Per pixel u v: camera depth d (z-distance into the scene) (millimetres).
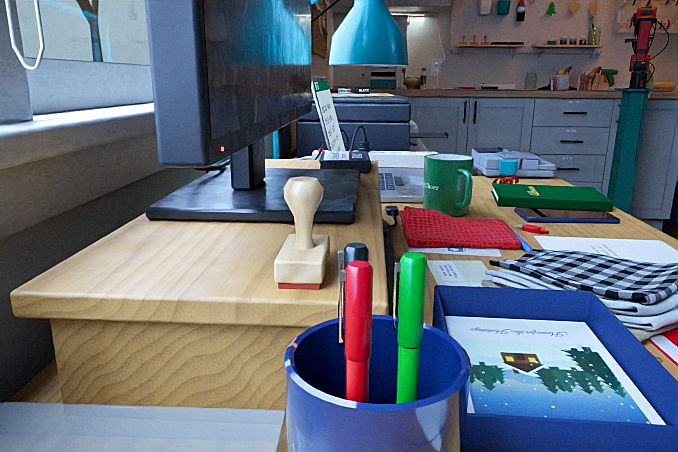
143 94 778
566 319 476
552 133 3313
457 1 3662
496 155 1271
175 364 338
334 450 200
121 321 332
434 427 198
